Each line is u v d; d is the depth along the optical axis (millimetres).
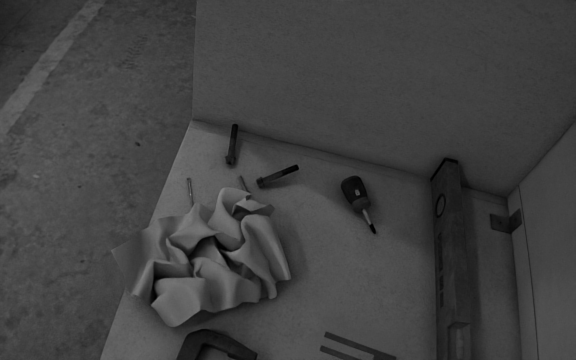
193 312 516
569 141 622
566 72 552
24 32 2031
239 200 629
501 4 500
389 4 531
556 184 633
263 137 754
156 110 1883
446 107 642
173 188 666
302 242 653
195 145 720
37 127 1719
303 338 570
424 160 737
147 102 1900
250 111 715
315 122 711
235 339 553
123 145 1748
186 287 513
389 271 650
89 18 2164
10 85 1820
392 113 670
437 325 605
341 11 550
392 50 583
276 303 592
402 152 732
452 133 680
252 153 731
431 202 739
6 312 1282
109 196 1605
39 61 1933
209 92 696
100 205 1577
